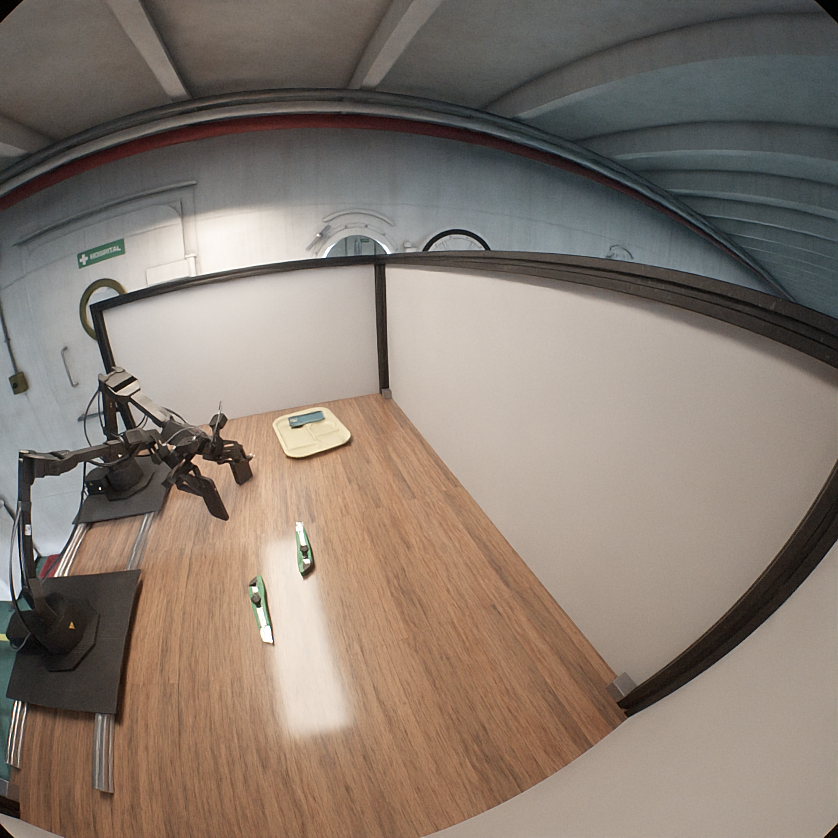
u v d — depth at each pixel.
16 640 0.253
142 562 0.634
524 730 0.377
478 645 0.536
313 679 0.464
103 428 0.726
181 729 0.318
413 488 0.967
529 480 0.656
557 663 0.484
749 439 0.239
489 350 0.711
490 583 0.667
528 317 0.565
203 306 1.101
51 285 0.843
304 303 1.269
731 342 0.243
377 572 0.698
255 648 0.503
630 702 0.356
